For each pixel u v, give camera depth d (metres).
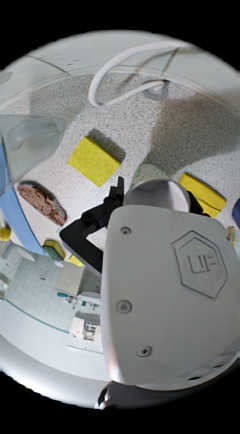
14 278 1.705
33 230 0.369
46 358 0.669
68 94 0.107
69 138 0.168
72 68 0.054
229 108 0.070
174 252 0.051
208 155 0.155
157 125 0.142
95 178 0.196
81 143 0.156
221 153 0.143
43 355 0.700
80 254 0.067
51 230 0.350
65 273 1.829
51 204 0.264
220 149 0.139
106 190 0.236
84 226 0.082
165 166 0.188
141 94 0.108
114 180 0.220
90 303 1.754
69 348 0.925
